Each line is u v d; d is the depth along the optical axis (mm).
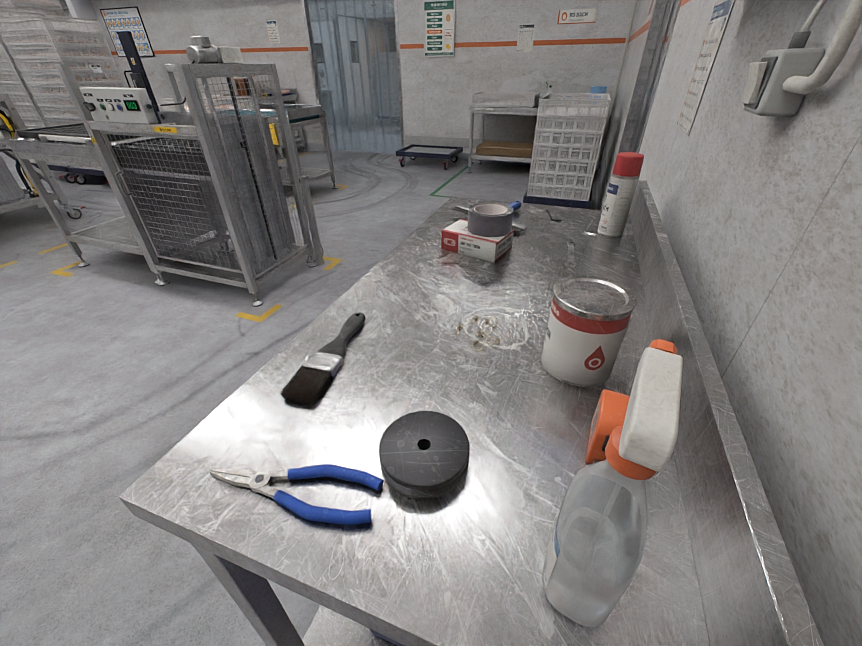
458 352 618
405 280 825
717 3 996
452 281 819
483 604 330
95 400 1769
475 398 532
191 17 6354
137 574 1162
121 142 2346
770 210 529
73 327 2267
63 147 2312
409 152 5539
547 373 574
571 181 3677
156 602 1101
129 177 2395
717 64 904
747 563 279
